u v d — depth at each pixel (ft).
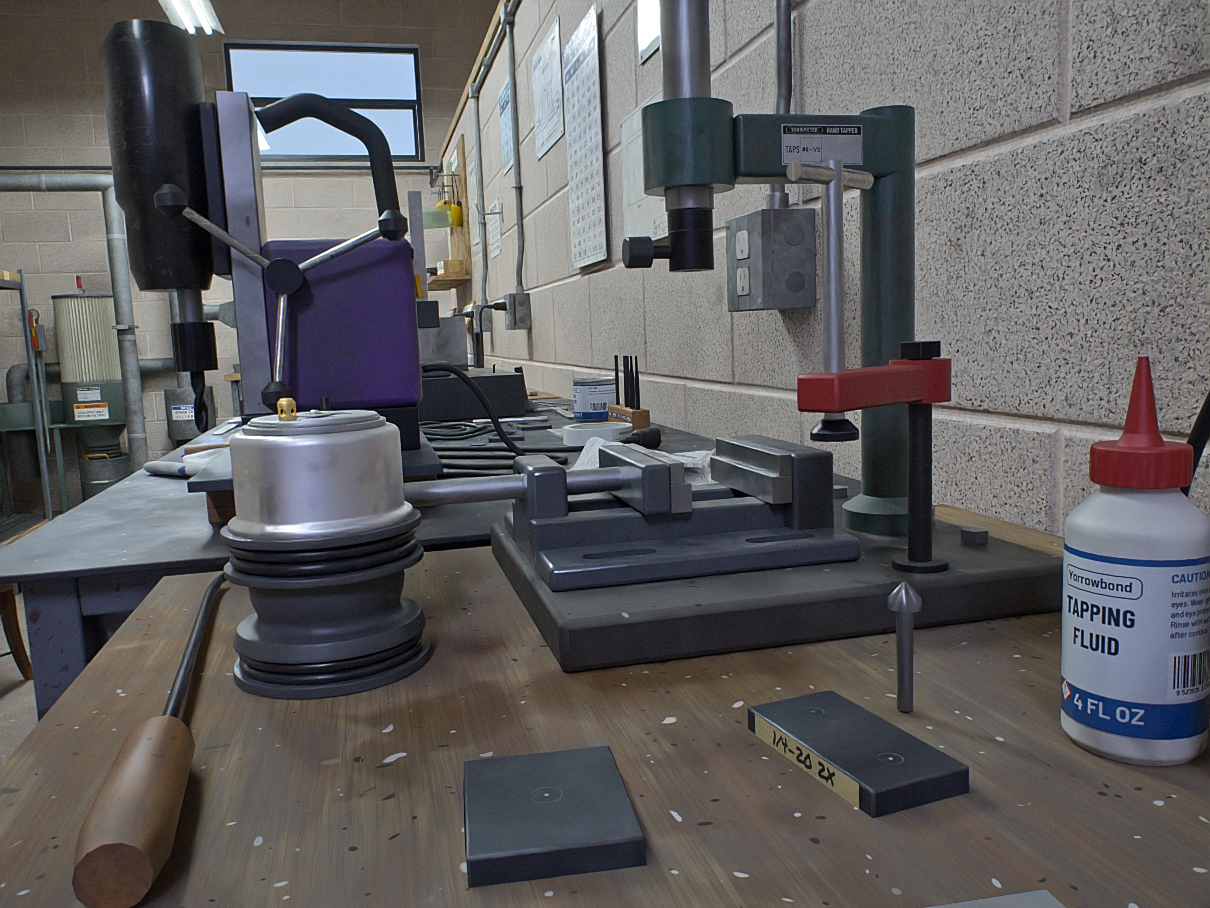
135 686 1.447
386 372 2.960
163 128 2.745
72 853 0.971
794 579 1.585
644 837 0.903
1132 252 1.956
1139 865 0.872
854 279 3.063
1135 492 1.054
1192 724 1.048
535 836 0.910
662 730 1.209
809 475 1.753
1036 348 2.256
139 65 2.710
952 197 2.531
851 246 3.066
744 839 0.944
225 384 21.946
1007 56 2.281
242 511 1.391
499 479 1.774
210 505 2.758
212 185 2.795
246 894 0.885
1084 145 2.063
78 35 20.431
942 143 2.556
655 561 1.597
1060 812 0.970
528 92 8.343
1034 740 1.136
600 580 1.576
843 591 1.515
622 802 0.968
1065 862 0.882
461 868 0.914
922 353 1.551
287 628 1.398
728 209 4.059
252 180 2.835
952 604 1.561
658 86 4.852
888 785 0.981
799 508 1.756
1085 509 1.091
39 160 20.526
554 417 5.797
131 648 1.633
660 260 5.019
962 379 2.545
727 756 1.128
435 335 6.630
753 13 3.668
